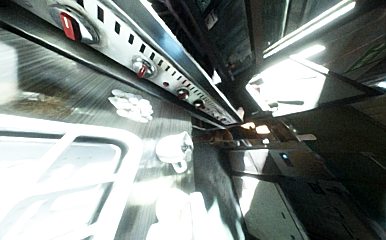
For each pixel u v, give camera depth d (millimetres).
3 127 76
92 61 215
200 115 573
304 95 649
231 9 564
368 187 1193
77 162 113
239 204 1631
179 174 259
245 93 1006
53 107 139
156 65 259
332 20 670
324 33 741
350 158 1358
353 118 1476
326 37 772
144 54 228
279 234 1175
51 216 87
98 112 180
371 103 1437
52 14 142
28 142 86
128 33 186
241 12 579
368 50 812
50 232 81
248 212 1459
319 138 1633
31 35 157
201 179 1168
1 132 86
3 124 76
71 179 102
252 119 829
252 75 1038
